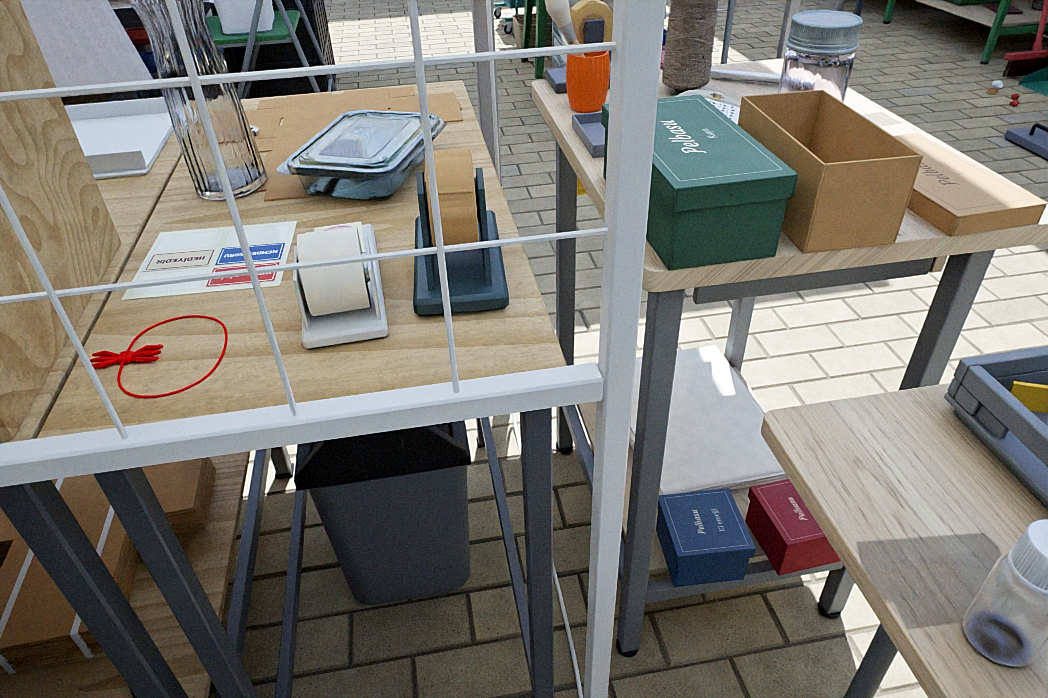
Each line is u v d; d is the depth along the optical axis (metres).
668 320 0.749
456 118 0.980
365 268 0.571
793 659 1.136
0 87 0.546
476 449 1.526
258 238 0.727
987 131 2.821
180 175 0.863
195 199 0.808
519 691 1.109
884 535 0.476
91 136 0.957
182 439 0.429
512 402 0.456
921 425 0.556
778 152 0.695
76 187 0.648
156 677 0.735
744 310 1.363
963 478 0.513
